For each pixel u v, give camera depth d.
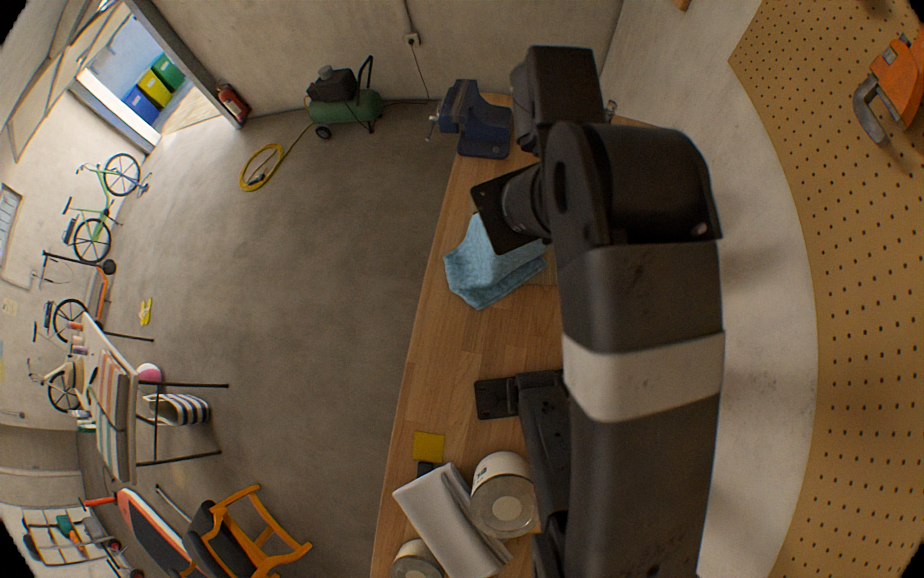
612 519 0.074
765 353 0.300
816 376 0.190
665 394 0.078
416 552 0.375
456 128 0.622
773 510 0.174
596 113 0.143
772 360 0.282
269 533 1.047
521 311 0.542
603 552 0.071
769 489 0.201
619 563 0.068
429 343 0.538
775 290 0.298
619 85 1.101
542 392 0.338
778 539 0.137
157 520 1.012
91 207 1.745
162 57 2.417
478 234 0.487
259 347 1.490
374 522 1.169
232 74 1.598
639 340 0.080
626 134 0.087
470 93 0.558
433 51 1.505
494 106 0.606
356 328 1.480
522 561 0.397
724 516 0.259
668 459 0.076
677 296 0.080
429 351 0.534
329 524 1.166
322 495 1.221
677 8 0.491
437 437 0.485
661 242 0.102
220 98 1.691
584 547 0.078
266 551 1.090
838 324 0.162
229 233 1.766
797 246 0.254
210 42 1.214
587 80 0.138
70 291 1.520
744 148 0.368
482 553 0.356
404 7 1.176
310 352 1.460
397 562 0.354
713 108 0.450
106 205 1.850
